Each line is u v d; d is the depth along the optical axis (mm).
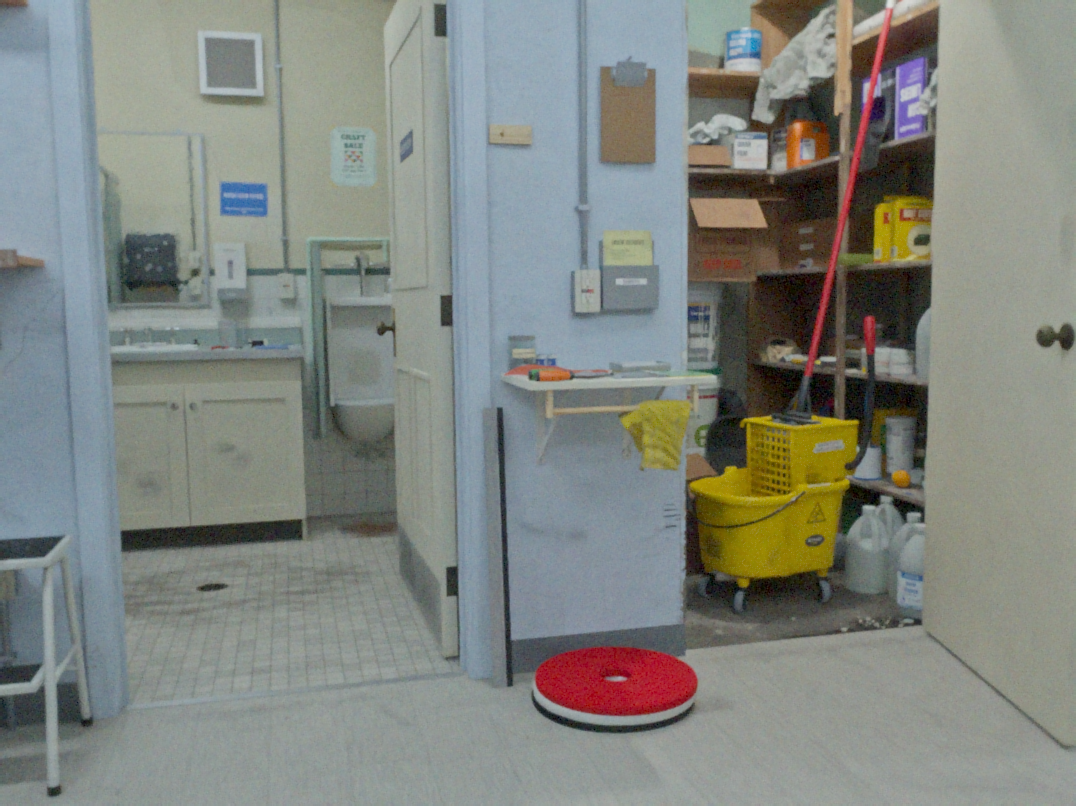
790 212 4822
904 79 3602
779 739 2370
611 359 2788
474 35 2594
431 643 3065
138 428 4184
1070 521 2254
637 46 2718
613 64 2707
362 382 4872
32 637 2485
